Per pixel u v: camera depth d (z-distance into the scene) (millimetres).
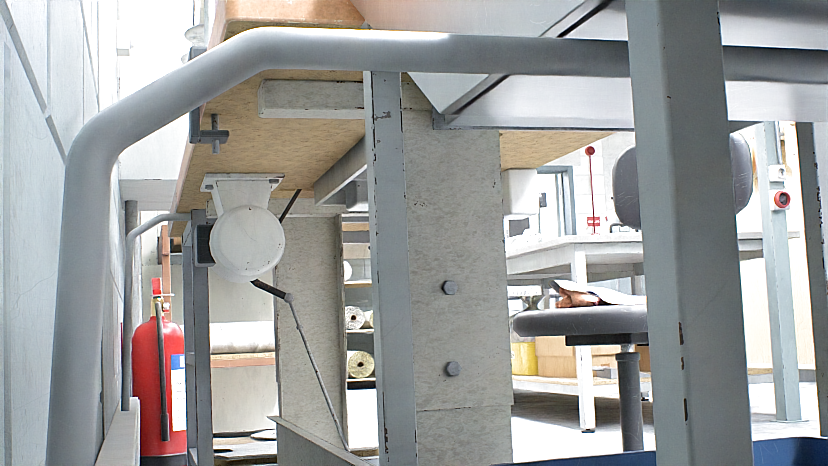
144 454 2593
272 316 4271
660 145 342
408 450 742
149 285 4151
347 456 1136
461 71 387
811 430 3982
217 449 2014
